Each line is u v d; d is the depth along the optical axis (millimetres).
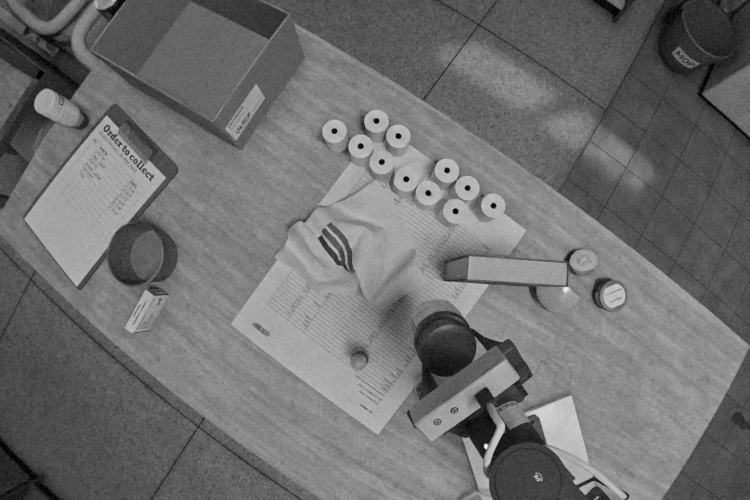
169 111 794
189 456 1575
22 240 775
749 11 1515
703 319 762
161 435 1581
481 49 1698
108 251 700
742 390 1583
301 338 761
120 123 790
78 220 774
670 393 752
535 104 1680
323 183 783
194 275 770
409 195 765
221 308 766
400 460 745
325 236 711
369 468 744
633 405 751
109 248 702
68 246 770
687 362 756
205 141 789
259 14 708
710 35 1574
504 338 761
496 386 331
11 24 1330
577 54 1698
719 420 1574
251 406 752
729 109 1583
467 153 787
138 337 761
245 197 781
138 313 703
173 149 788
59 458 1568
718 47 1548
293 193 781
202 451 1577
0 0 1315
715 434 1570
